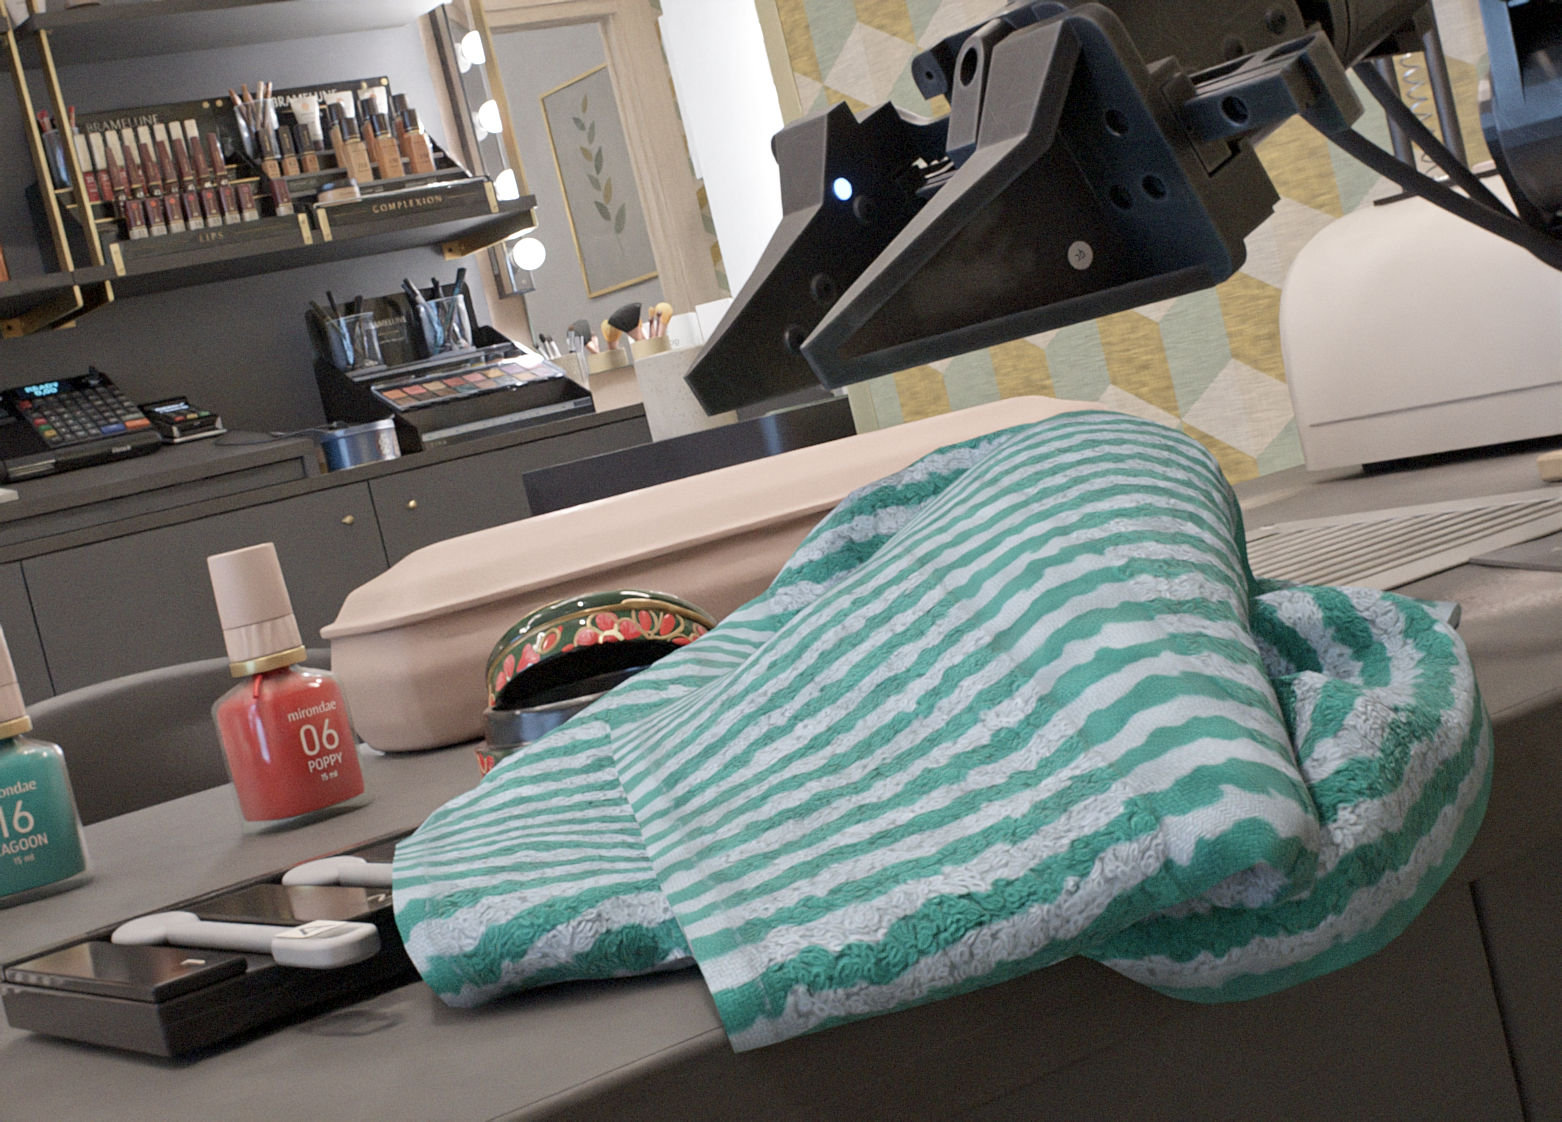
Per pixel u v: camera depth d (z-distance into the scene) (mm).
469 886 374
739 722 395
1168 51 514
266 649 651
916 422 894
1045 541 384
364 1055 360
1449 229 904
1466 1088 424
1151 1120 384
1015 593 372
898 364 472
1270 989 353
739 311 513
